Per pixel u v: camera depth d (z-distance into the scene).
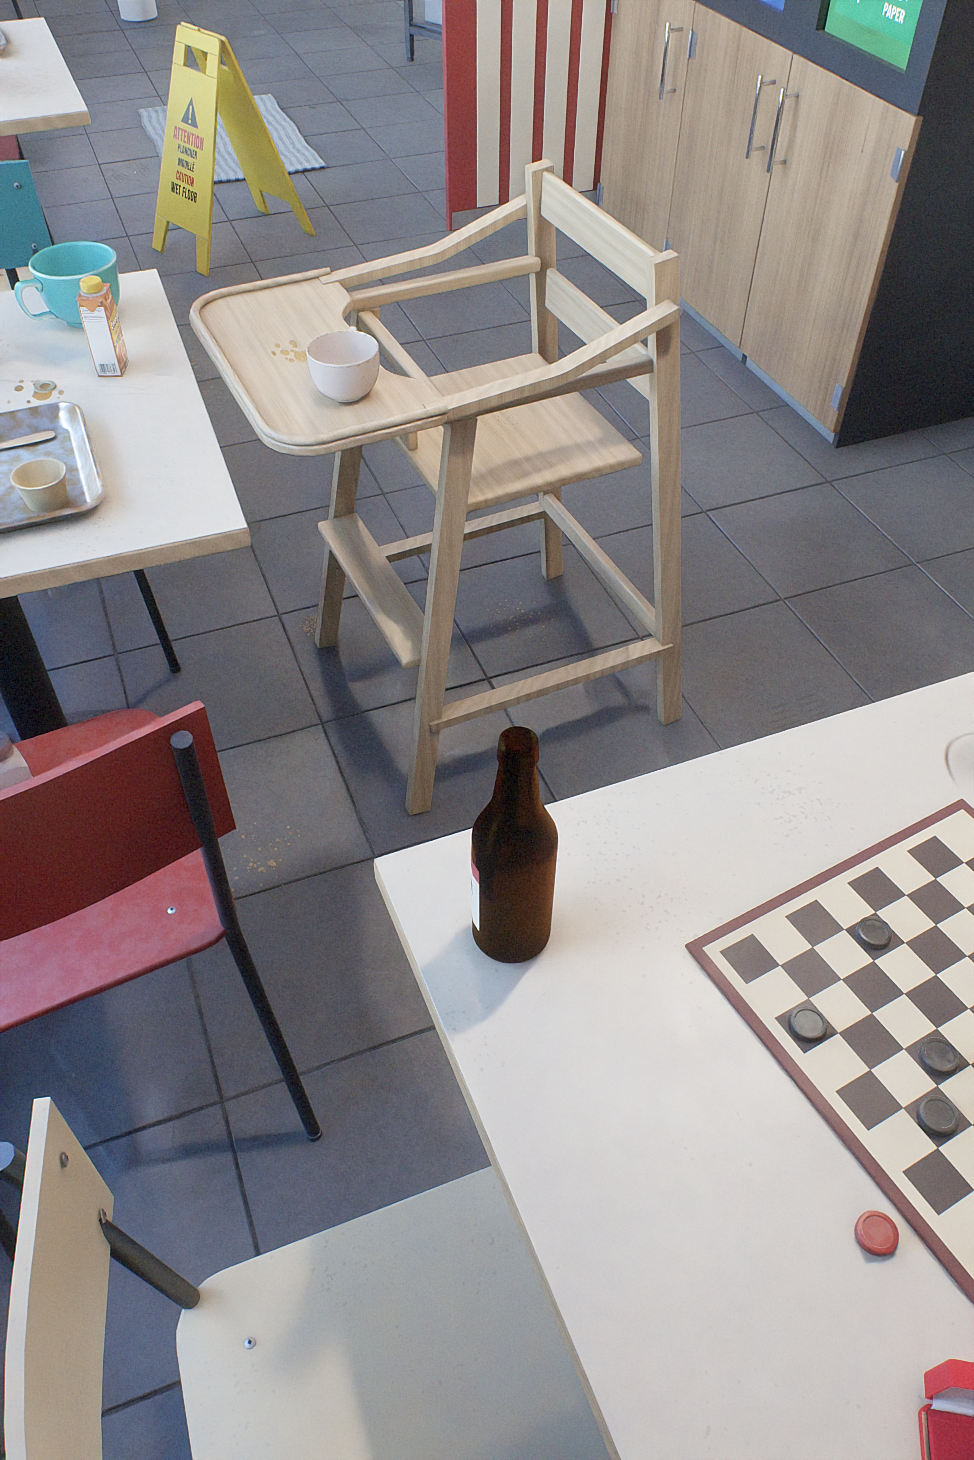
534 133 3.244
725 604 2.285
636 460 1.662
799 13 2.366
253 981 1.282
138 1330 1.350
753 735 2.031
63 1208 0.712
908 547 2.416
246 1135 1.517
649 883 0.905
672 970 0.849
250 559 2.388
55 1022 1.634
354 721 2.056
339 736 2.030
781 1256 0.706
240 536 1.241
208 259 3.298
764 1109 0.773
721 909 0.887
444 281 1.704
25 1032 1.623
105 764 0.922
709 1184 0.737
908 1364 0.663
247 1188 1.468
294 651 2.193
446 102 3.097
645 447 2.687
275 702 2.092
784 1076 0.790
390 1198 1.459
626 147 3.194
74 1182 0.742
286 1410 0.895
